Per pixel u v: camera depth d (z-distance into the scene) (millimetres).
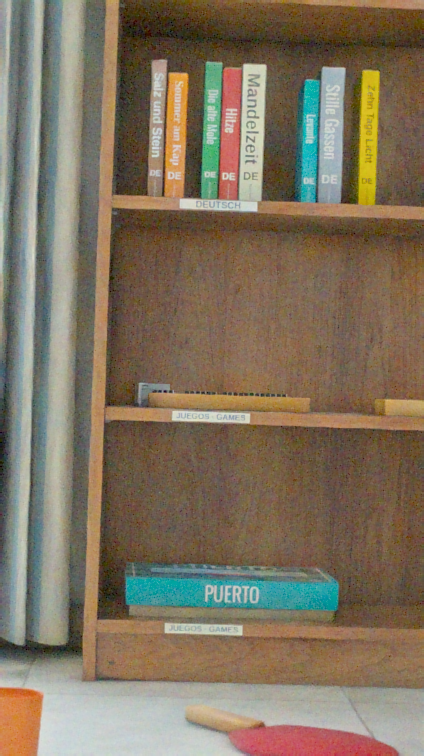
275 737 2263
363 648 2751
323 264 3046
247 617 2781
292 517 3042
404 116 3052
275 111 3045
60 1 2892
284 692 2678
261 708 2537
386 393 3048
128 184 3036
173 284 3038
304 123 2774
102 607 2867
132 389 3034
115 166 2906
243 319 3041
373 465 3047
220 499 3038
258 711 2512
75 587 3050
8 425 2941
